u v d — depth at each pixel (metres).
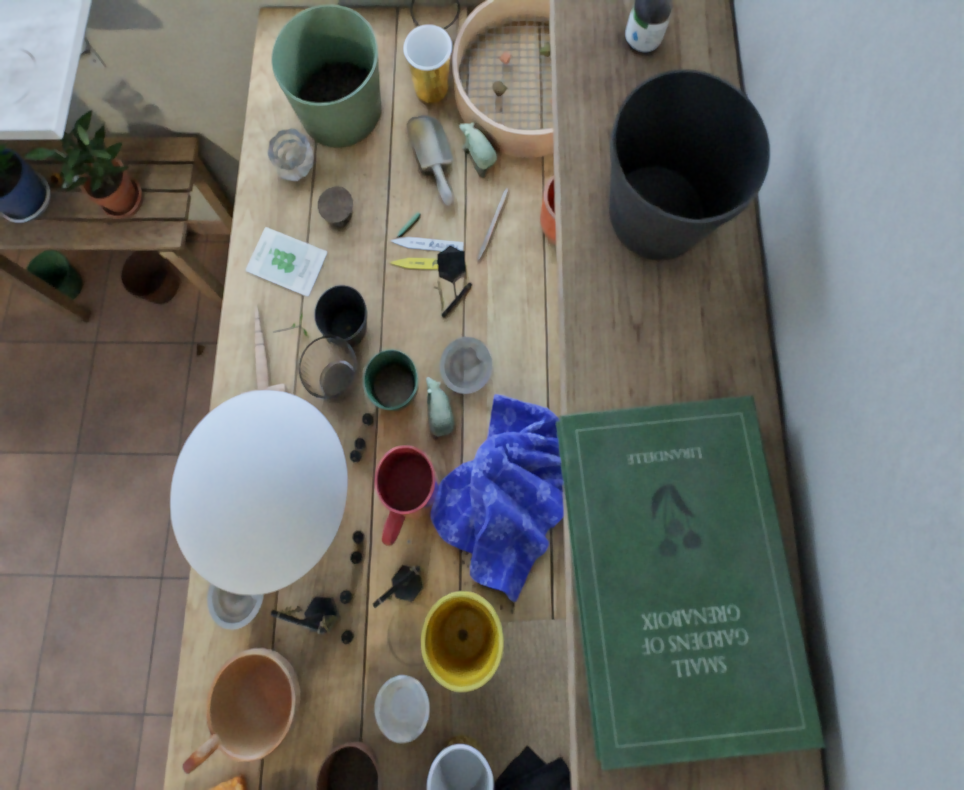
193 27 1.242
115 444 1.850
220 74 1.362
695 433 0.471
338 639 0.892
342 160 1.095
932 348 0.338
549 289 1.021
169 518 1.789
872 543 0.388
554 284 1.023
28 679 1.689
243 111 1.474
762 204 0.543
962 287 0.317
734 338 0.515
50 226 1.483
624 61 0.588
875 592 0.385
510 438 0.919
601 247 0.540
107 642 1.708
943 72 0.331
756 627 0.435
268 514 0.726
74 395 1.893
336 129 1.046
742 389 0.504
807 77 0.469
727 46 0.590
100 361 1.919
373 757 0.798
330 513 0.768
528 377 0.984
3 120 1.030
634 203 0.455
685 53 0.589
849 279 0.414
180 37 1.266
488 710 0.860
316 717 0.867
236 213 1.074
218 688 0.838
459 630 0.878
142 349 1.925
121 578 1.750
